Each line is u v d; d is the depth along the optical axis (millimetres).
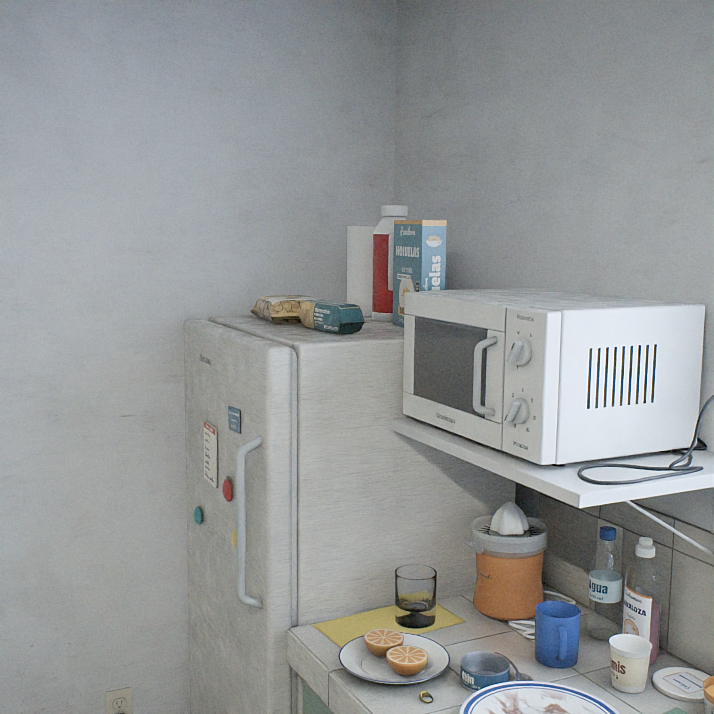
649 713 1535
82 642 2395
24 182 2188
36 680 2355
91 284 2287
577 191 1927
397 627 1847
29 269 2218
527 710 1529
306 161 2493
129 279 2326
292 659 1823
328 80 2491
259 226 2459
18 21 2137
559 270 1993
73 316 2278
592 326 1486
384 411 1903
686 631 1710
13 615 2308
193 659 2360
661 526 1752
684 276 1680
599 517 1909
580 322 1474
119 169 2280
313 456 1845
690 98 1645
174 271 2374
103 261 2292
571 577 1998
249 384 1872
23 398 2251
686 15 1643
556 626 1674
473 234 2278
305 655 1762
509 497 2075
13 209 2185
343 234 2569
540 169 2032
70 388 2297
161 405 2405
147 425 2395
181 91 2322
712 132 1606
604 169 1851
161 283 2363
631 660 1586
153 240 2340
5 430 2242
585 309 1479
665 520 1741
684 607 1711
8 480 2261
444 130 2369
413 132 2507
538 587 1892
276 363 1784
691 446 1521
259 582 1884
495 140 2175
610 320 1501
